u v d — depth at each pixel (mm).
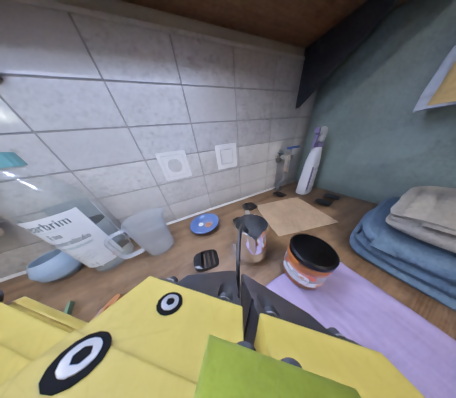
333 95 370
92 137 223
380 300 161
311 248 164
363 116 327
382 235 192
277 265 221
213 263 235
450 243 147
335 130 392
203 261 244
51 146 206
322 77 308
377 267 199
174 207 369
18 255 256
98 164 244
